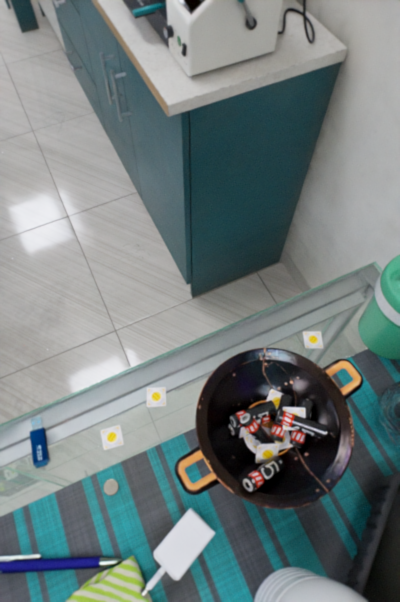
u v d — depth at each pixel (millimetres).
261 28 884
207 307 1637
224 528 444
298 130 1119
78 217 1859
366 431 489
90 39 1483
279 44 974
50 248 1781
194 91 897
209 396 453
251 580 422
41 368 1527
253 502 399
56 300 1661
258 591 398
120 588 407
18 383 1502
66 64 2392
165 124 1048
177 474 413
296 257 1597
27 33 2544
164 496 459
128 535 442
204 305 1641
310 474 423
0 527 447
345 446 424
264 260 1661
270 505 398
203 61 889
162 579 423
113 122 1677
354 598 281
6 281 1706
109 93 1338
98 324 1608
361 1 887
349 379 519
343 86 1029
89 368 1525
